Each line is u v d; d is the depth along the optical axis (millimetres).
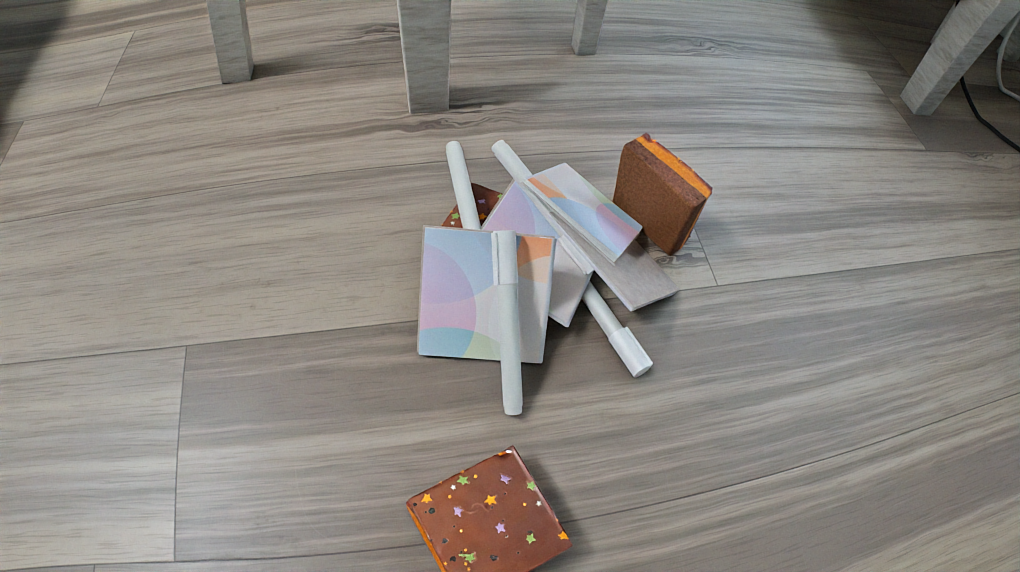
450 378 430
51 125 552
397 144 558
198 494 363
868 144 638
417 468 391
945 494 399
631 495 392
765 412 433
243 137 552
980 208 604
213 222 491
